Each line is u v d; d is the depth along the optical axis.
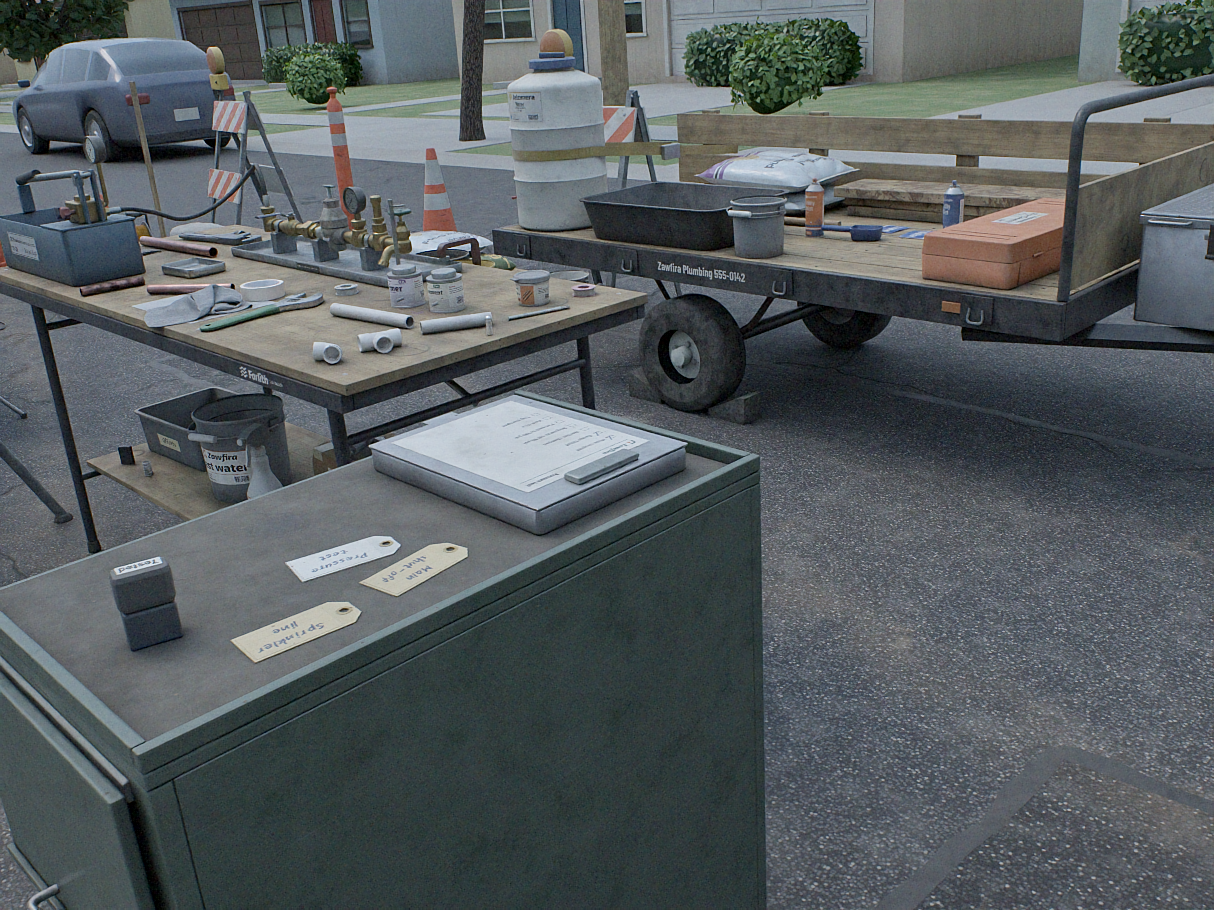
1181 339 3.184
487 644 1.123
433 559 1.201
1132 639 2.634
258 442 2.748
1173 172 3.467
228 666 1.026
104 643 1.080
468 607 1.094
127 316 2.547
